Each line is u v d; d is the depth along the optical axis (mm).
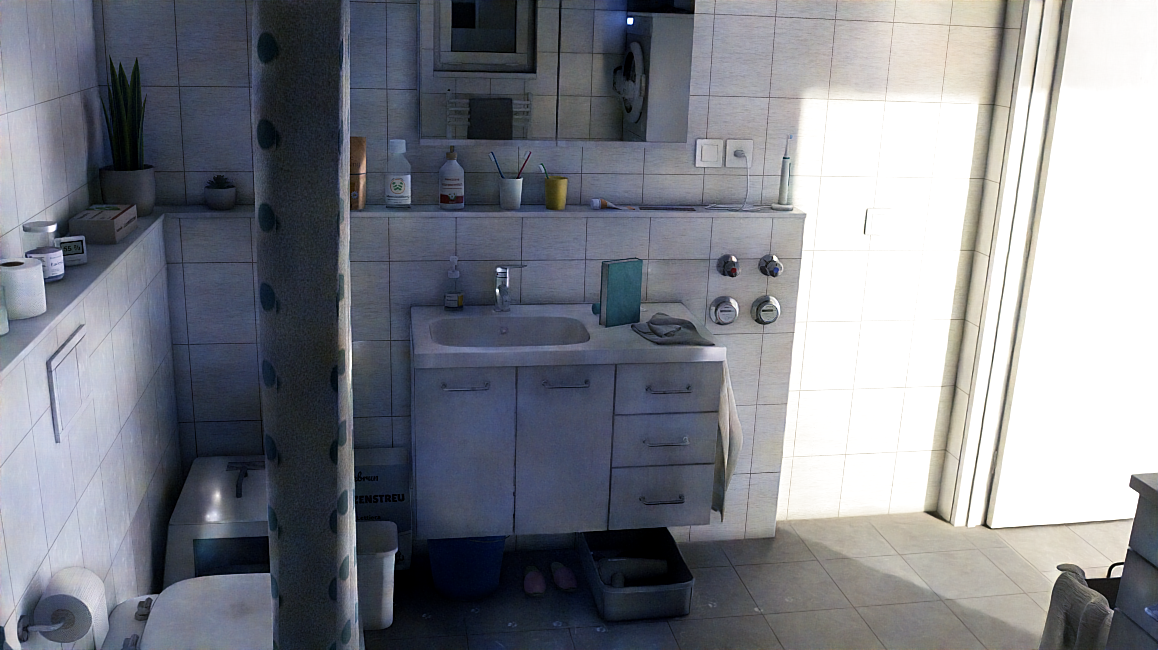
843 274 3607
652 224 3312
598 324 3129
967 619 3236
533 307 3280
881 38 3392
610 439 3001
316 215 1152
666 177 3400
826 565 3538
